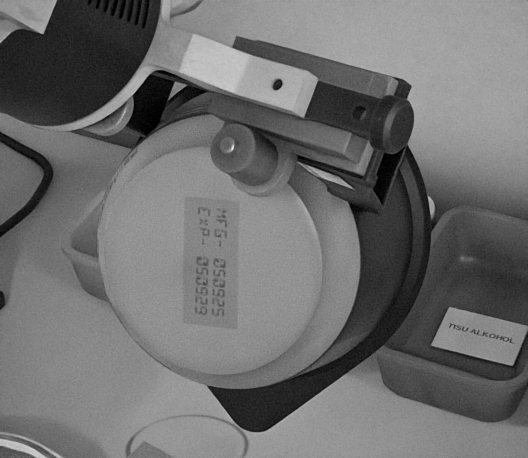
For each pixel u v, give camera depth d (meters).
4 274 0.964
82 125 0.381
